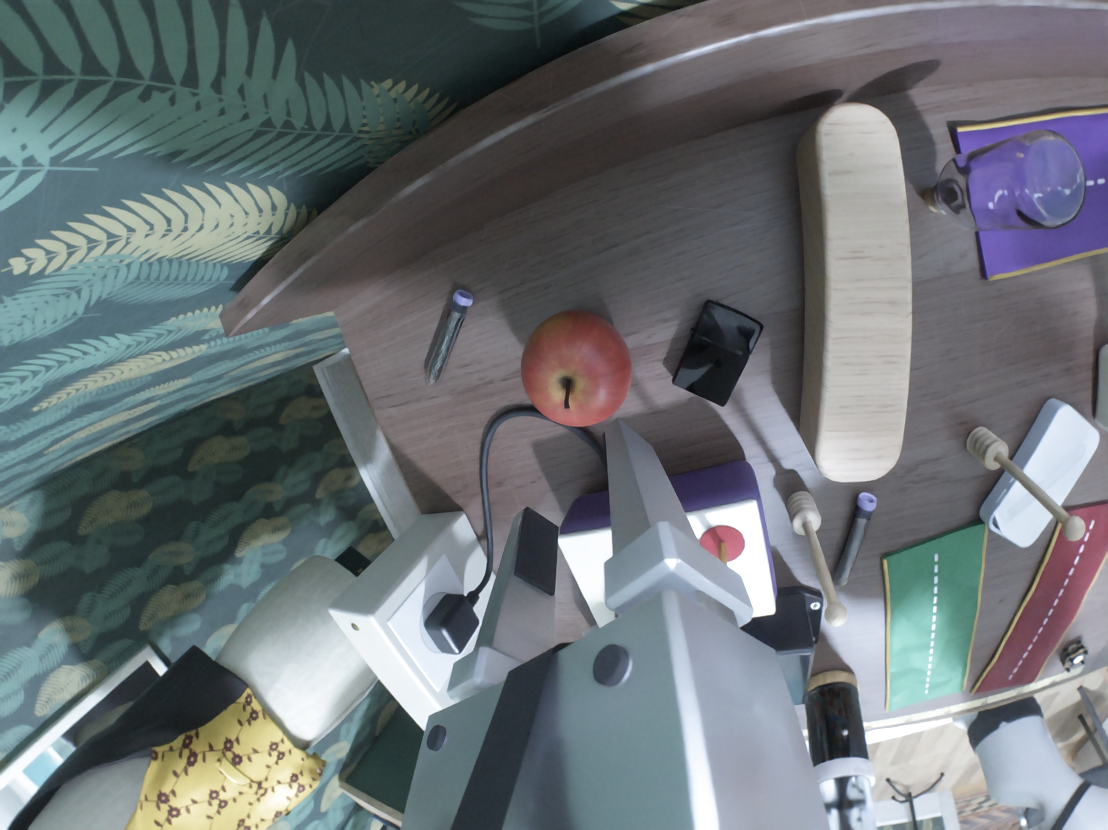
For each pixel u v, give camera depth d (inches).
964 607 8.67
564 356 8.10
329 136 5.34
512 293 10.50
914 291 6.93
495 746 2.02
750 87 5.01
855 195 5.54
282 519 40.12
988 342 6.47
